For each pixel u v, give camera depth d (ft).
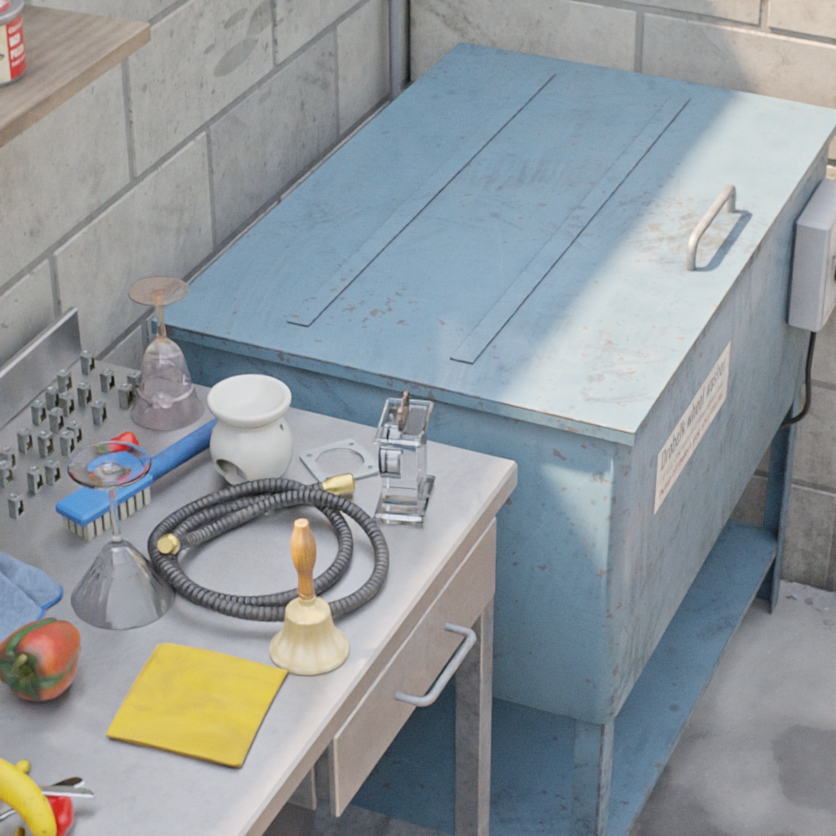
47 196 8.502
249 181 10.153
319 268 9.088
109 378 8.488
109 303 9.159
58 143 8.486
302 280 9.001
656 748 10.291
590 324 8.679
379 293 8.903
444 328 8.657
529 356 8.470
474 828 8.959
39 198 8.449
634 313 8.753
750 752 10.985
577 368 8.392
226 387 7.907
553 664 8.816
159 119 9.198
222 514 7.757
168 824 6.435
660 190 9.697
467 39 11.318
